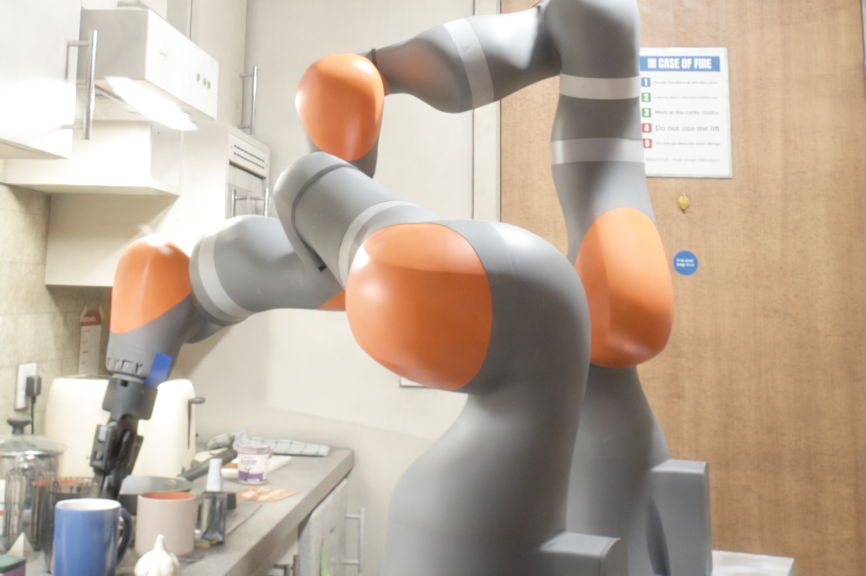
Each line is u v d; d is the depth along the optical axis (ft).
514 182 10.337
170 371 6.271
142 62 6.654
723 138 10.177
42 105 6.197
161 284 6.238
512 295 4.047
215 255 5.836
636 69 6.206
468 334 3.992
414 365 4.024
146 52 6.665
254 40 10.878
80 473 7.701
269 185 10.593
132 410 6.123
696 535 5.716
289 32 10.852
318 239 5.139
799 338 9.800
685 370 9.859
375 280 4.089
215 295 5.855
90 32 6.542
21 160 8.330
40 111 6.170
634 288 5.828
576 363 4.140
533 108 10.445
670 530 5.741
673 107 10.281
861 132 10.064
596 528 5.711
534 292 4.081
